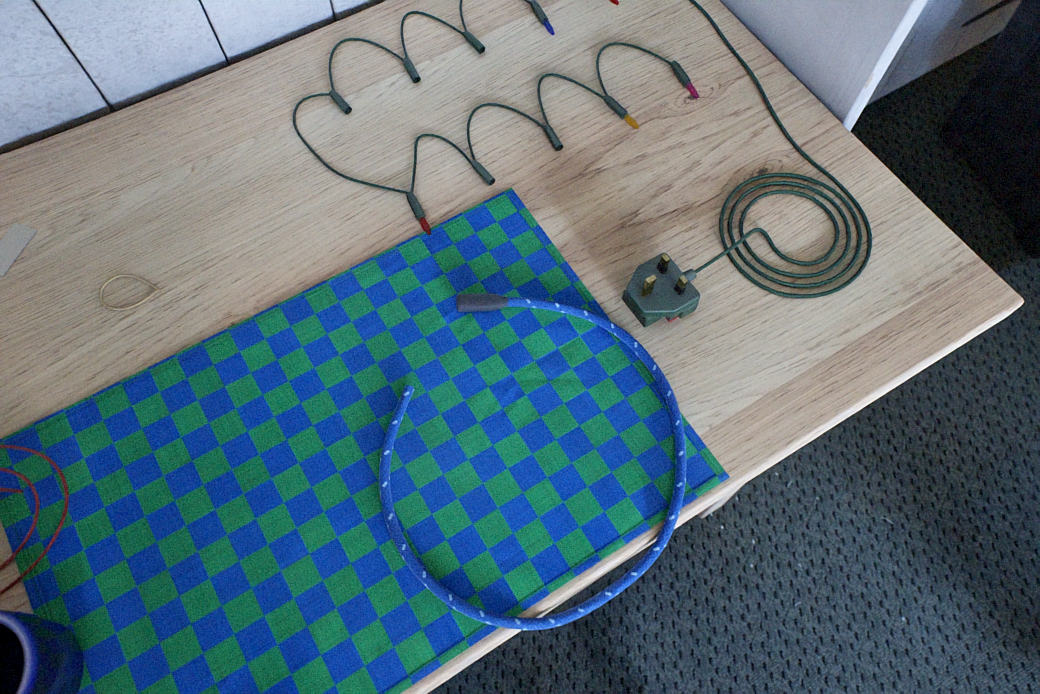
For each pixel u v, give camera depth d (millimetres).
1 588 519
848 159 671
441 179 659
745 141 679
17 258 622
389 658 501
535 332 598
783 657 1211
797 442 566
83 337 594
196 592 517
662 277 591
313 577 521
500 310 606
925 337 602
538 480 550
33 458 554
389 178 659
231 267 621
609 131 682
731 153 673
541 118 687
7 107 647
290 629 508
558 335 598
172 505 540
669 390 571
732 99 698
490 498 544
